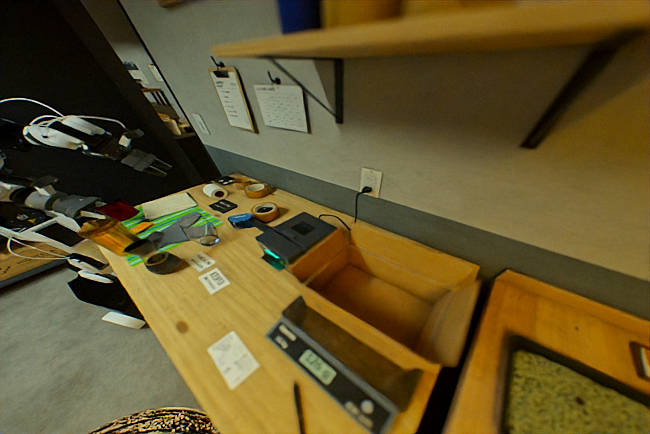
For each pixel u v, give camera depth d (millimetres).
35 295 1398
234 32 564
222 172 1357
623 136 297
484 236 540
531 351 439
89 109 1359
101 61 1322
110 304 1179
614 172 326
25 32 1075
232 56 333
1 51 1054
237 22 538
